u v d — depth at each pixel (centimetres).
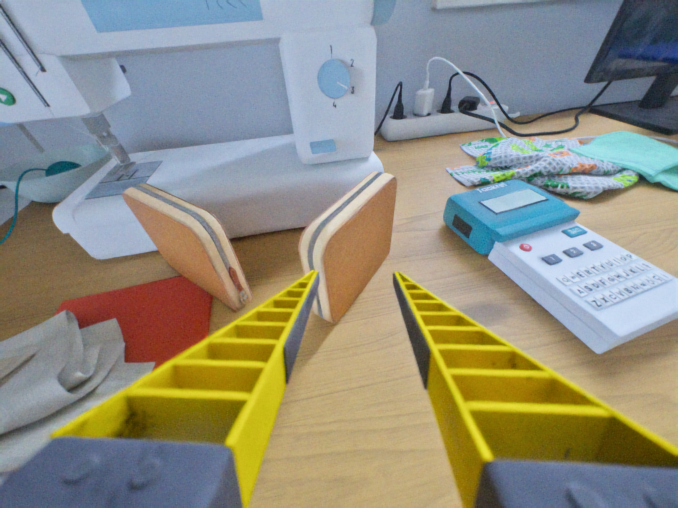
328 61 24.3
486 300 24.9
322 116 27.8
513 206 28.4
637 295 20.9
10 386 18.6
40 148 27.7
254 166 32.8
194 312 25.7
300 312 10.8
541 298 23.6
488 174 40.5
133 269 31.0
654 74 50.3
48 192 39.3
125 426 6.5
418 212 36.4
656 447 5.1
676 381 18.8
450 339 9.4
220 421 6.5
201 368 7.5
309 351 22.1
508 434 6.1
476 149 50.6
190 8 21.1
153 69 49.4
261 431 6.6
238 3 21.5
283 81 54.6
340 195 31.9
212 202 29.4
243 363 7.5
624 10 42.3
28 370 20.0
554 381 6.9
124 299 27.5
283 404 19.2
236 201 29.8
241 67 51.7
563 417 5.8
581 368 19.9
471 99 55.1
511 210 28.0
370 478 15.9
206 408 6.4
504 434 6.1
